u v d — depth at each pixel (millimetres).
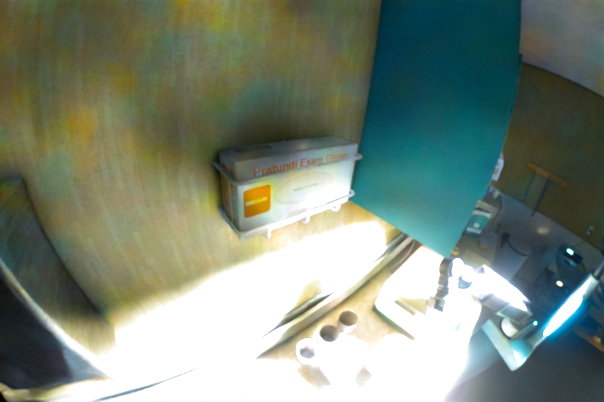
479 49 257
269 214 322
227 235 377
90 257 203
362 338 714
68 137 142
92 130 164
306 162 329
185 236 317
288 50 298
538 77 1337
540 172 1605
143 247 268
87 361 119
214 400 311
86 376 114
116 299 250
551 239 1550
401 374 563
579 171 1177
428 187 415
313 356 620
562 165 1359
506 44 214
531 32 808
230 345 526
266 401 458
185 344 408
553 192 1502
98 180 190
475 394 871
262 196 299
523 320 581
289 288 608
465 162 343
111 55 144
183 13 176
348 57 382
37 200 124
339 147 366
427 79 355
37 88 87
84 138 159
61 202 155
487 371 1027
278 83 316
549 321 492
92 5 92
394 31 368
